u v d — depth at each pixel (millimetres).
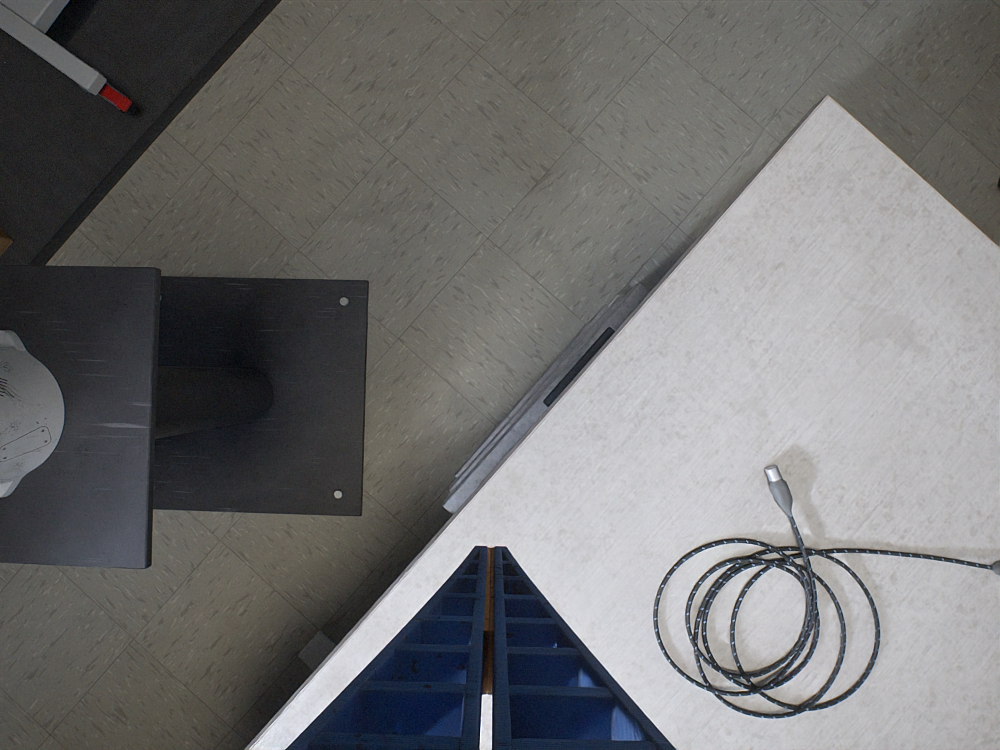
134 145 1193
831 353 439
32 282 583
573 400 439
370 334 1183
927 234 440
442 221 1187
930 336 439
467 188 1188
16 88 1199
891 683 434
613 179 1187
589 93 1191
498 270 1184
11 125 1197
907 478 437
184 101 1194
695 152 1187
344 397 1169
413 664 93
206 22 1199
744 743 433
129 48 1199
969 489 436
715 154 1187
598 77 1192
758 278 441
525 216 1186
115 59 1199
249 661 1171
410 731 80
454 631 106
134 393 580
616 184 1187
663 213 1185
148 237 1190
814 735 433
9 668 1174
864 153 442
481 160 1189
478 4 1196
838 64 1189
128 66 1198
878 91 1187
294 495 1165
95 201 1191
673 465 438
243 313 1173
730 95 1189
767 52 1191
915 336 439
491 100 1192
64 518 578
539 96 1191
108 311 582
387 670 90
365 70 1195
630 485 438
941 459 437
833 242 441
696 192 1185
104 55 1199
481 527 438
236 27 1199
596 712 80
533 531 438
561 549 437
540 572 437
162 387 784
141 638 1173
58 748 1170
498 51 1194
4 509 579
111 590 1176
